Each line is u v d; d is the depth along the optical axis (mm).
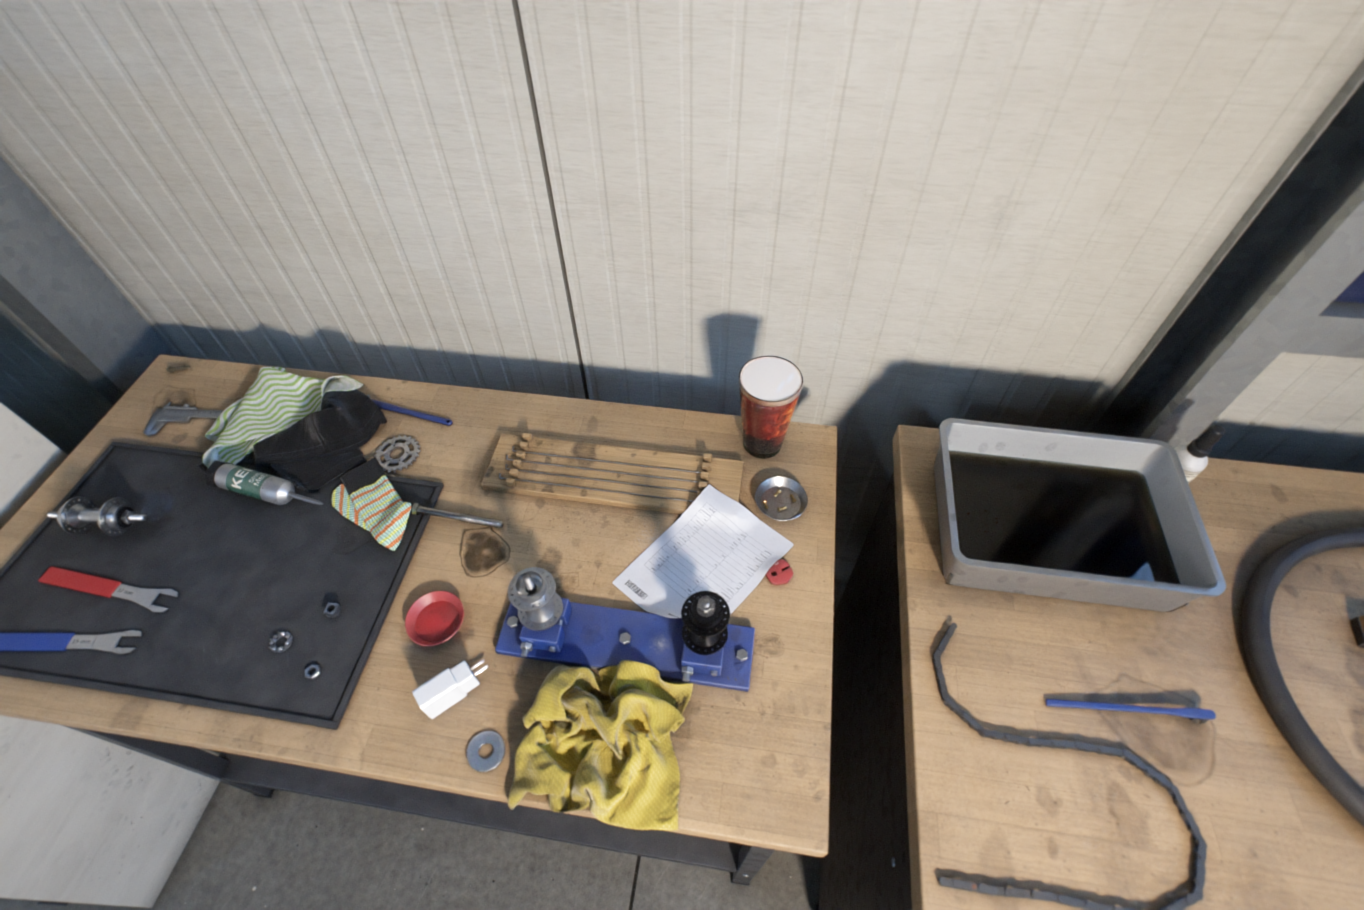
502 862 1443
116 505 938
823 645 846
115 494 1000
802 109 830
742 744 775
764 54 786
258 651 848
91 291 1246
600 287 1108
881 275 1005
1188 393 914
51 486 1016
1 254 1099
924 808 713
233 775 1373
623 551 933
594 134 899
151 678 829
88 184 1101
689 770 759
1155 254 908
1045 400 1154
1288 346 834
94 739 1229
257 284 1226
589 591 897
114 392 1335
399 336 1279
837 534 1597
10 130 1041
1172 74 738
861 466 1377
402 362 1340
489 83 864
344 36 844
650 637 844
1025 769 734
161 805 1395
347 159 986
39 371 1573
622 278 1086
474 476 1015
